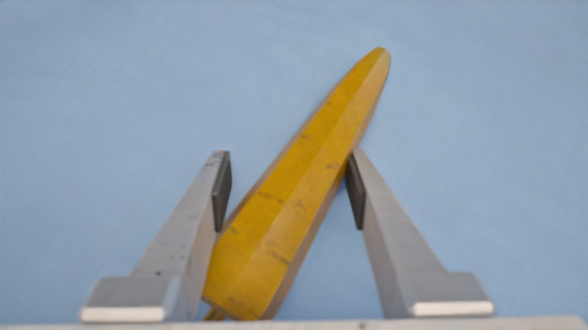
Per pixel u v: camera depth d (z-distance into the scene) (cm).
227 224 14.2
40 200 15.9
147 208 16.2
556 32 19.8
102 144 16.6
